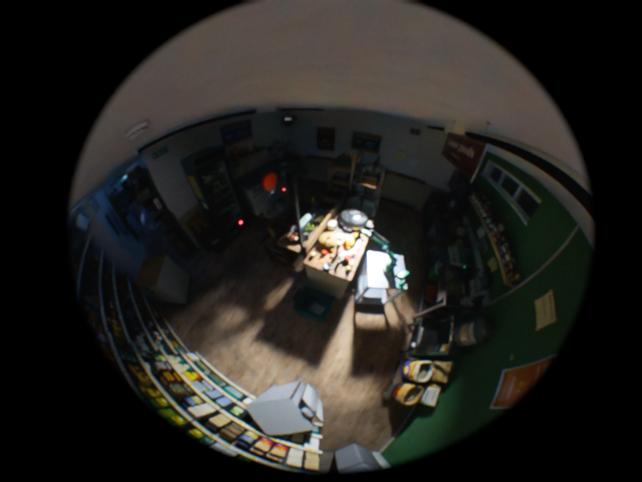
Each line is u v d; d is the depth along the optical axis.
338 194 2.597
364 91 0.501
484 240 1.351
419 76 0.169
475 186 1.941
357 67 0.202
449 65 0.068
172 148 1.271
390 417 0.624
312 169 4.405
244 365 1.203
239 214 2.825
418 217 3.707
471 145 0.409
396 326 1.786
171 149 1.263
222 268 2.308
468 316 1.208
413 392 0.761
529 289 0.464
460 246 1.692
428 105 0.455
